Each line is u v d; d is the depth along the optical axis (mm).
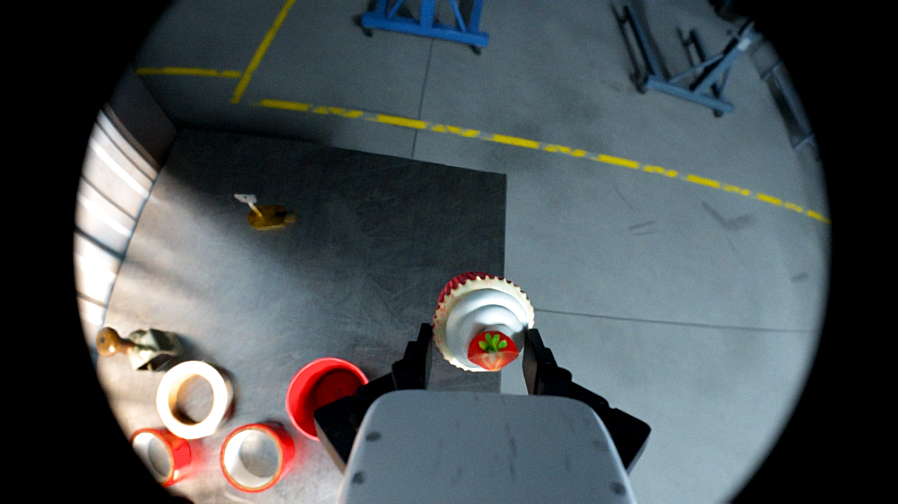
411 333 550
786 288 1852
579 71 2243
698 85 2082
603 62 2336
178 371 448
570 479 97
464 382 534
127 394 436
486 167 1802
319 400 484
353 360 520
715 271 1796
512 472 99
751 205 2057
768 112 2577
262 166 620
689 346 1595
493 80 2064
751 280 1820
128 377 446
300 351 512
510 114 1975
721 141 2248
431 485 94
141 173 556
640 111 2194
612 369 1493
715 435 1439
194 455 428
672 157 2077
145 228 539
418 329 554
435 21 2210
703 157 2138
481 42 2010
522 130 1942
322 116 1764
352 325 540
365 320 546
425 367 178
